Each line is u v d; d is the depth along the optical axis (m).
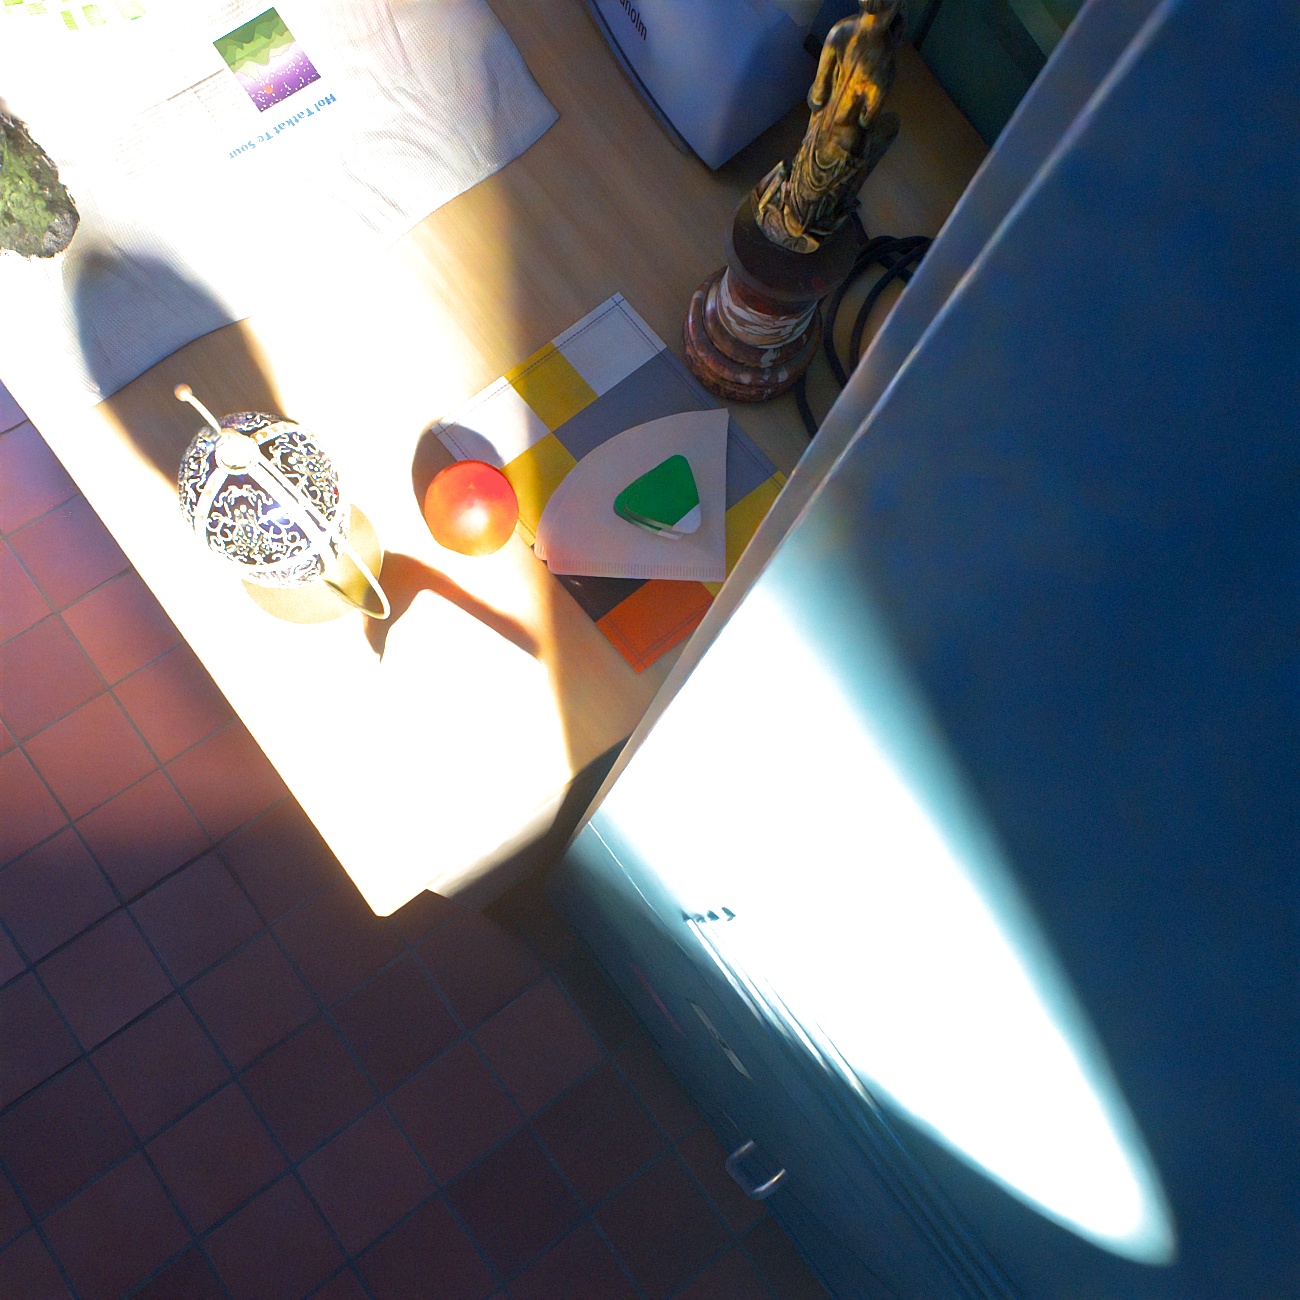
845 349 0.612
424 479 0.583
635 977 0.851
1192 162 0.066
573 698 0.559
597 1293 1.324
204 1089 1.354
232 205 0.613
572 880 0.804
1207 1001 0.118
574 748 0.553
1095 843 0.116
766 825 0.226
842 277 0.515
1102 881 0.120
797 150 0.638
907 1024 0.227
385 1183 1.340
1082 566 0.091
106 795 1.430
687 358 0.596
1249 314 0.067
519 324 0.606
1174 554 0.082
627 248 0.620
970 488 0.097
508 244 0.617
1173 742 0.095
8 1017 1.363
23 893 1.397
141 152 0.616
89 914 1.395
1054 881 0.130
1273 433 0.070
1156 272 0.070
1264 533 0.075
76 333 0.591
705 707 0.211
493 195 0.623
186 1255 1.313
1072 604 0.095
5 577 1.490
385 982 1.393
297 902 1.411
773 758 0.193
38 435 1.538
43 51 0.602
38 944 1.384
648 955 0.639
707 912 0.359
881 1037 0.254
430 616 0.510
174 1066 1.359
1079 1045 0.155
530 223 0.620
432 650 0.506
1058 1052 0.163
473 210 0.621
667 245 0.622
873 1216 0.471
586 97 0.640
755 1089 0.575
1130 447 0.079
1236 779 0.091
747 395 0.588
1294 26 0.061
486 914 1.418
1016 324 0.081
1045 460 0.087
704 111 0.599
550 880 1.062
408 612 0.511
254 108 0.626
